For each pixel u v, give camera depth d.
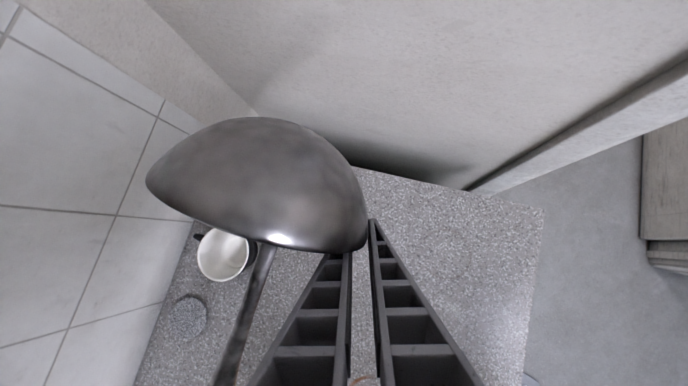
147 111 0.348
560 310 1.163
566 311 1.160
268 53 0.360
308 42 0.316
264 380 0.062
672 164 1.103
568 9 0.200
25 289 0.268
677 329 1.099
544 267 1.205
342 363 0.063
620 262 1.174
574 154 0.380
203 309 0.442
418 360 0.066
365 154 0.696
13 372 0.275
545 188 1.275
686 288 1.125
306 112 0.524
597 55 0.232
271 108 0.552
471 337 0.386
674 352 1.085
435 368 0.067
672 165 1.103
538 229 0.405
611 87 0.263
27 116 0.241
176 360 0.430
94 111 0.290
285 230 0.073
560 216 1.241
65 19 0.256
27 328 0.278
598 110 0.300
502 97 0.321
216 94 0.470
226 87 0.491
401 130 0.490
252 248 0.414
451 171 0.648
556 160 0.413
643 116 0.269
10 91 0.227
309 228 0.077
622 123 0.288
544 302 1.177
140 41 0.326
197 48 0.395
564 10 0.202
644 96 0.245
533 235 0.404
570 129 0.343
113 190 0.329
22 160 0.244
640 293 1.141
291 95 0.468
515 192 1.288
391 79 0.344
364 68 0.337
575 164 1.281
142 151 0.354
